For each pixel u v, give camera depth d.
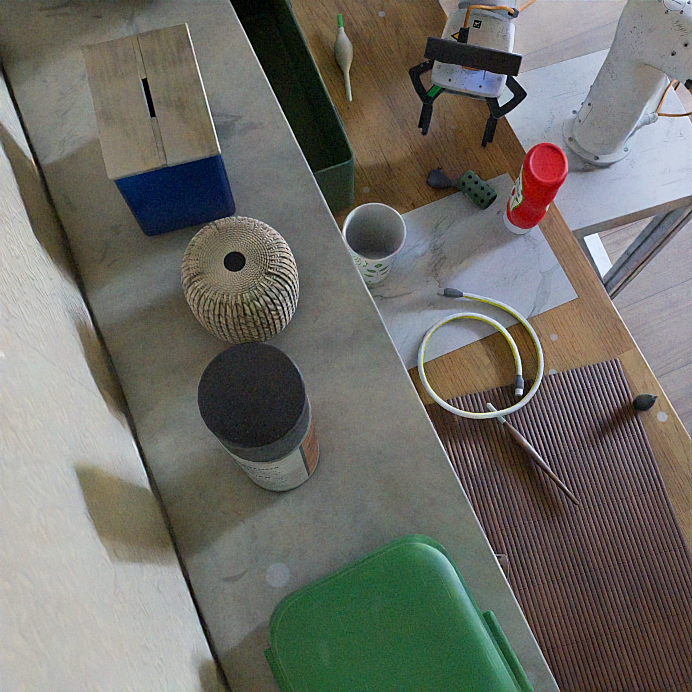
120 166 0.472
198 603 0.483
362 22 1.165
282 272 0.474
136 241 0.555
